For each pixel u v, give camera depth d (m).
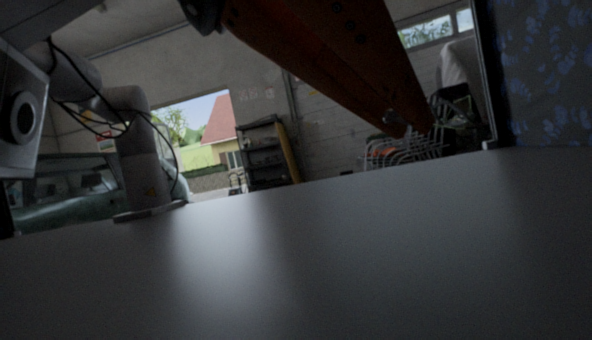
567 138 0.393
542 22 0.398
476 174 0.318
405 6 4.145
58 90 0.459
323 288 0.122
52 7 0.092
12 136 0.092
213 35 4.919
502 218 0.164
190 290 0.153
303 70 0.151
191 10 0.146
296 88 4.563
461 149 3.330
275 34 0.137
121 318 0.138
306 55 0.142
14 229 0.948
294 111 4.546
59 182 5.728
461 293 0.099
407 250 0.145
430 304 0.096
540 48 0.410
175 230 0.366
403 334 0.085
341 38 0.118
